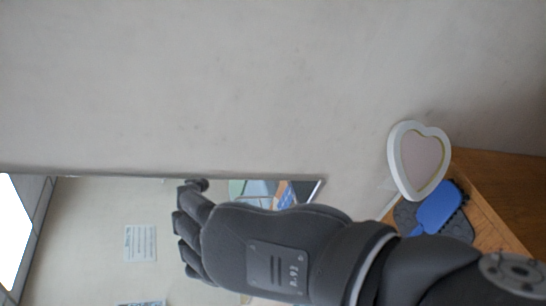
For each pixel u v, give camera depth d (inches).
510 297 3.54
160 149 15.44
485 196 18.46
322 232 6.33
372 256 5.28
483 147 25.36
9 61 10.05
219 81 13.62
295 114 16.39
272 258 6.61
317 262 5.92
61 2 9.31
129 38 10.98
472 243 18.72
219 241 7.25
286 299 6.94
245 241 6.93
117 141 14.25
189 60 12.44
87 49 10.73
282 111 15.98
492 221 17.53
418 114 19.33
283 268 6.53
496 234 17.22
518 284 3.67
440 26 14.62
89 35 10.39
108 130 13.64
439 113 19.90
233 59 13.02
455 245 4.67
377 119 18.55
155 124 14.24
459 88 18.60
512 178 22.45
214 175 18.05
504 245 16.70
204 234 7.54
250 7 11.54
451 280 4.35
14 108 11.36
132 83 12.37
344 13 12.81
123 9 10.15
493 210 17.52
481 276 4.00
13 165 13.26
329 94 16.03
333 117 17.36
